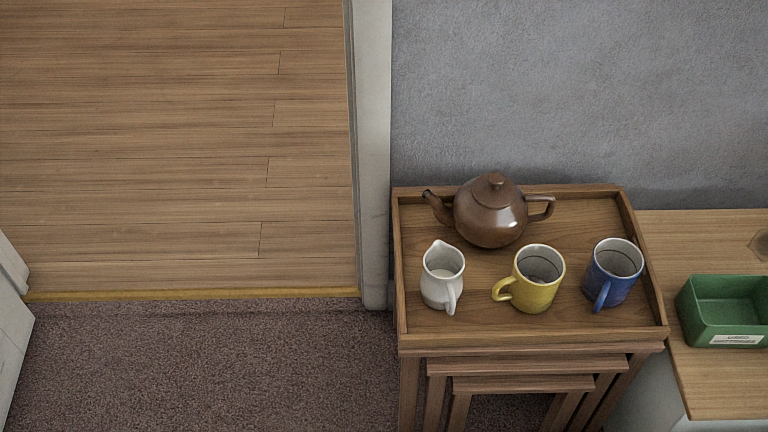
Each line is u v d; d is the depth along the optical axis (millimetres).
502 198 1163
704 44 1132
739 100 1231
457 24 1091
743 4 1072
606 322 1153
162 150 2098
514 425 1567
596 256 1170
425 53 1135
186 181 2021
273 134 2140
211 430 1560
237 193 1993
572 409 1295
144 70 2328
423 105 1226
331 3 2561
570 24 1095
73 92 2260
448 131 1278
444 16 1079
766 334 1122
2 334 1568
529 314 1163
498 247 1207
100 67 2338
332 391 1618
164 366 1658
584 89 1203
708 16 1089
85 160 2073
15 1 2571
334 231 1907
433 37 1110
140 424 1569
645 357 1183
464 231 1196
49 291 1787
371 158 1308
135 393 1615
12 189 2003
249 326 1724
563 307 1171
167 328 1721
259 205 1965
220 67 2337
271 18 2505
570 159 1345
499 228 1167
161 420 1575
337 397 1609
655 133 1293
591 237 1262
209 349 1685
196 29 2465
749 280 1173
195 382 1632
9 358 1594
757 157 1351
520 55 1142
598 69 1169
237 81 2293
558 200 1316
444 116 1248
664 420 1215
